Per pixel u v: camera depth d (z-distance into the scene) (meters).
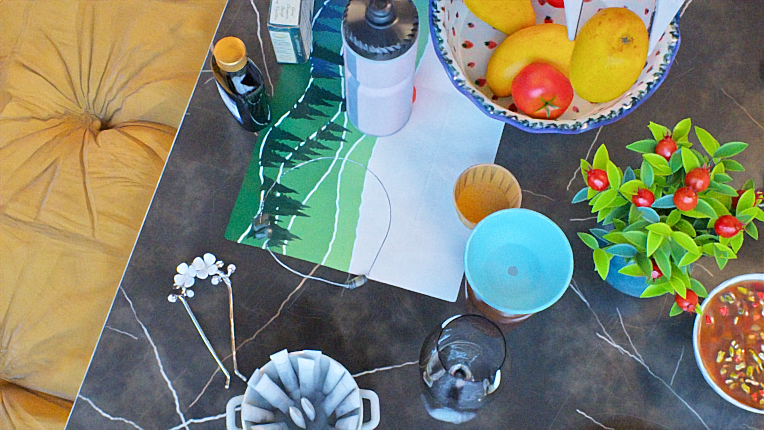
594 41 0.873
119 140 1.432
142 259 1.109
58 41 1.479
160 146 1.435
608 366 1.077
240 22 1.198
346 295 1.099
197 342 1.082
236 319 1.090
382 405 1.063
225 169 1.142
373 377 1.072
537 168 1.145
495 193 1.134
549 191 1.136
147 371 1.072
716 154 0.985
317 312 1.093
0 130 1.437
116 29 1.491
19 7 1.482
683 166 0.972
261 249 1.114
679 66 1.184
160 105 1.449
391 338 1.085
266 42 1.190
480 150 1.150
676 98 1.172
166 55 1.459
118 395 1.064
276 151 1.148
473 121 1.160
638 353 1.082
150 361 1.075
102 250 1.371
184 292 1.092
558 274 0.942
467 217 1.125
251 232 1.118
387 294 1.099
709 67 1.184
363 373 1.073
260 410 1.003
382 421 1.058
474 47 1.176
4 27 1.483
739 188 1.139
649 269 0.924
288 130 1.155
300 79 1.175
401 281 1.102
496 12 1.117
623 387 1.071
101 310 1.359
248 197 1.131
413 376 1.072
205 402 1.063
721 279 1.107
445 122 1.158
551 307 1.096
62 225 1.378
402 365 1.076
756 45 1.193
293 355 1.002
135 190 1.397
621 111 1.075
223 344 1.081
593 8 1.194
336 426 1.024
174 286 1.094
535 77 1.066
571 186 1.138
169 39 1.460
